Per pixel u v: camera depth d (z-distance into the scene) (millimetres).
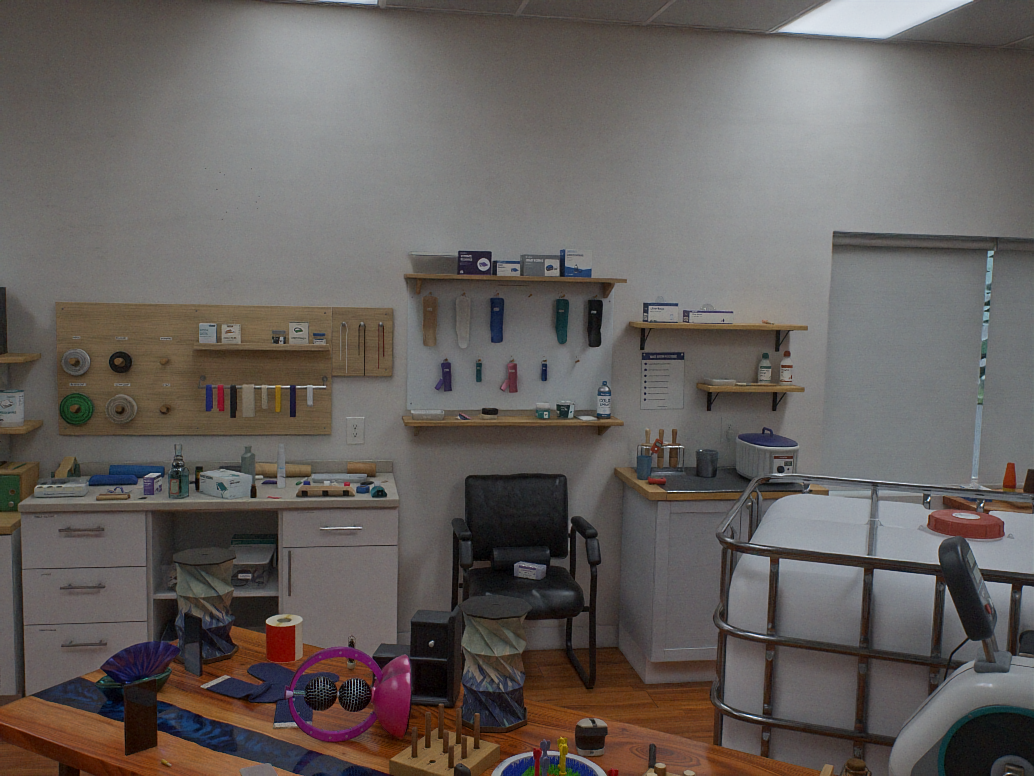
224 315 4625
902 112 5085
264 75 4563
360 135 4660
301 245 4669
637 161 4887
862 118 5053
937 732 1774
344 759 2252
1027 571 2453
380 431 4820
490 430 4908
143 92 4486
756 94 4950
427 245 4764
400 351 4796
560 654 5002
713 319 4876
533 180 4814
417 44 4659
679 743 2368
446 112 4713
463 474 4909
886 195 5118
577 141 4829
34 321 4512
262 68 4558
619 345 4970
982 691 1738
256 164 4598
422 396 4819
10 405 4328
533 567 4566
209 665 2773
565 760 2153
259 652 2877
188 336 4608
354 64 4622
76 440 4596
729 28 4825
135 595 4148
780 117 4982
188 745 2301
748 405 5115
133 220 4536
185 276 4599
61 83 4427
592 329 4919
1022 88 5178
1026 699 1702
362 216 4700
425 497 4890
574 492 5012
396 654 2569
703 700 4489
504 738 2373
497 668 2412
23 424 4398
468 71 4710
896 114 5080
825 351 5153
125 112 4483
